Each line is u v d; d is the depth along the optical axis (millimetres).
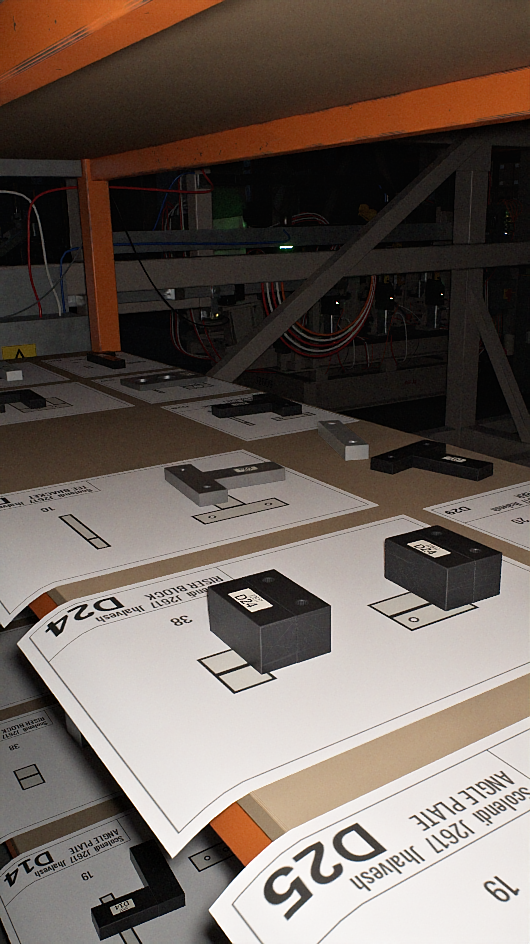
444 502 925
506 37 755
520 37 756
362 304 4947
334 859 409
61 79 911
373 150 9571
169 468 1020
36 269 2533
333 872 401
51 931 999
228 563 770
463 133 3292
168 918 1011
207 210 2994
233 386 1611
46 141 1552
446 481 998
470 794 453
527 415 3439
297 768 478
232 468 1014
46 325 2419
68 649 639
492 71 928
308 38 739
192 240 2898
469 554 680
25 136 1460
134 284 2717
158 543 823
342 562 766
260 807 452
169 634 639
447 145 3344
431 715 528
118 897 1021
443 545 700
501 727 514
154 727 528
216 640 628
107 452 1165
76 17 484
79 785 1257
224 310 4415
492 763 478
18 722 1422
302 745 499
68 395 1564
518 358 5350
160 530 858
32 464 1115
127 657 606
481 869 401
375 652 605
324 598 694
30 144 1599
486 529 838
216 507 924
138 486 1005
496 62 875
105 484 1016
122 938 985
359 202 27972
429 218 5481
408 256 3307
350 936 369
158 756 505
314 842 421
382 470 1039
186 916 1014
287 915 389
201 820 452
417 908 379
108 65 839
